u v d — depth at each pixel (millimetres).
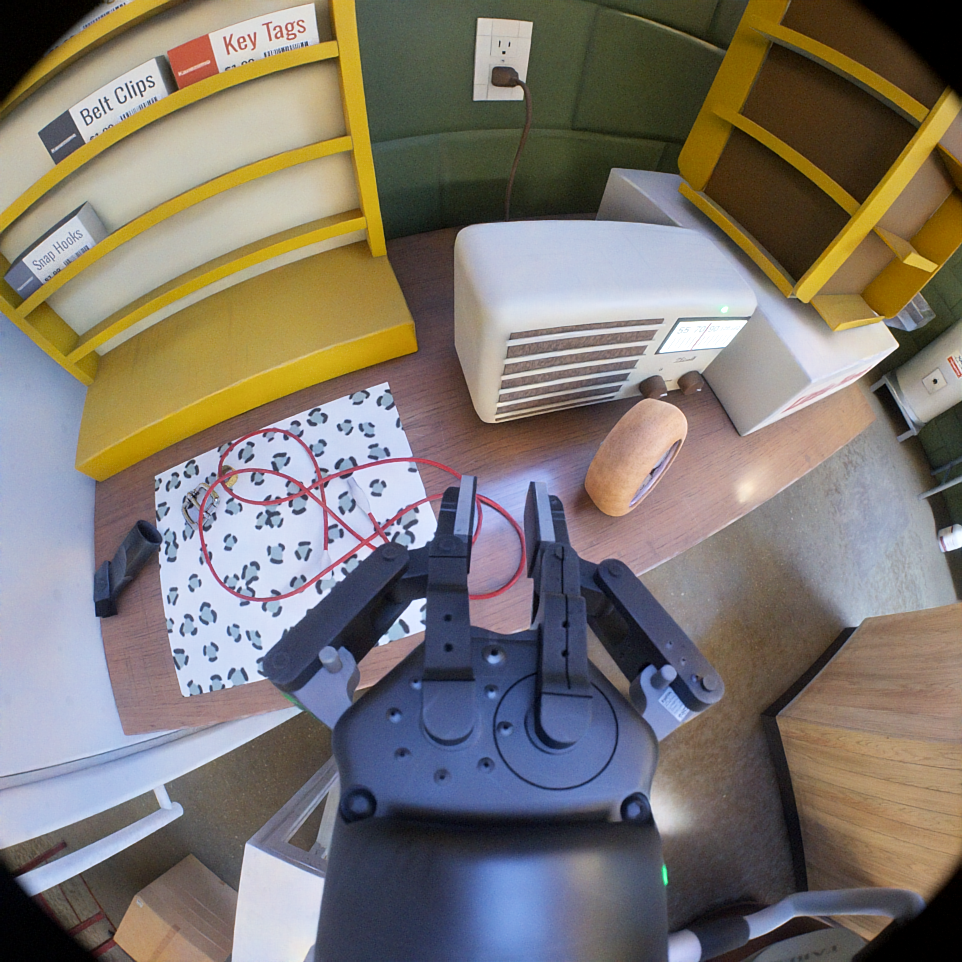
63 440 291
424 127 330
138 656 259
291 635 88
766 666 1070
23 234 133
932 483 1473
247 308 354
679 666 88
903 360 1559
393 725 74
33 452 235
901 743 408
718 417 396
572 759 70
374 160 352
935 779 266
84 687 221
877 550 1261
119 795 186
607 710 80
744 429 377
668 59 264
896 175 112
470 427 368
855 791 522
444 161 388
